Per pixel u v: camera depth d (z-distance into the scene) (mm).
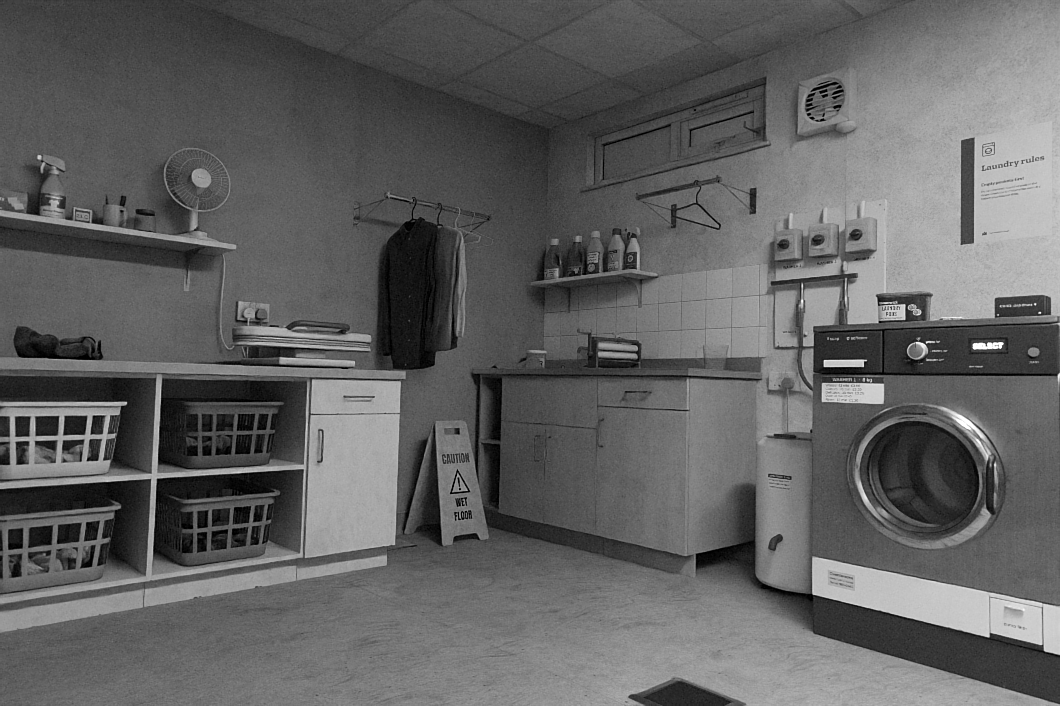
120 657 2135
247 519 3274
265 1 3238
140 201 3118
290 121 3569
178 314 3210
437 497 3981
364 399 3116
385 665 2109
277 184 3519
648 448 3296
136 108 3115
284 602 2680
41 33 2897
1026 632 2035
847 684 2063
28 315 2849
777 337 3467
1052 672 1996
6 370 2305
